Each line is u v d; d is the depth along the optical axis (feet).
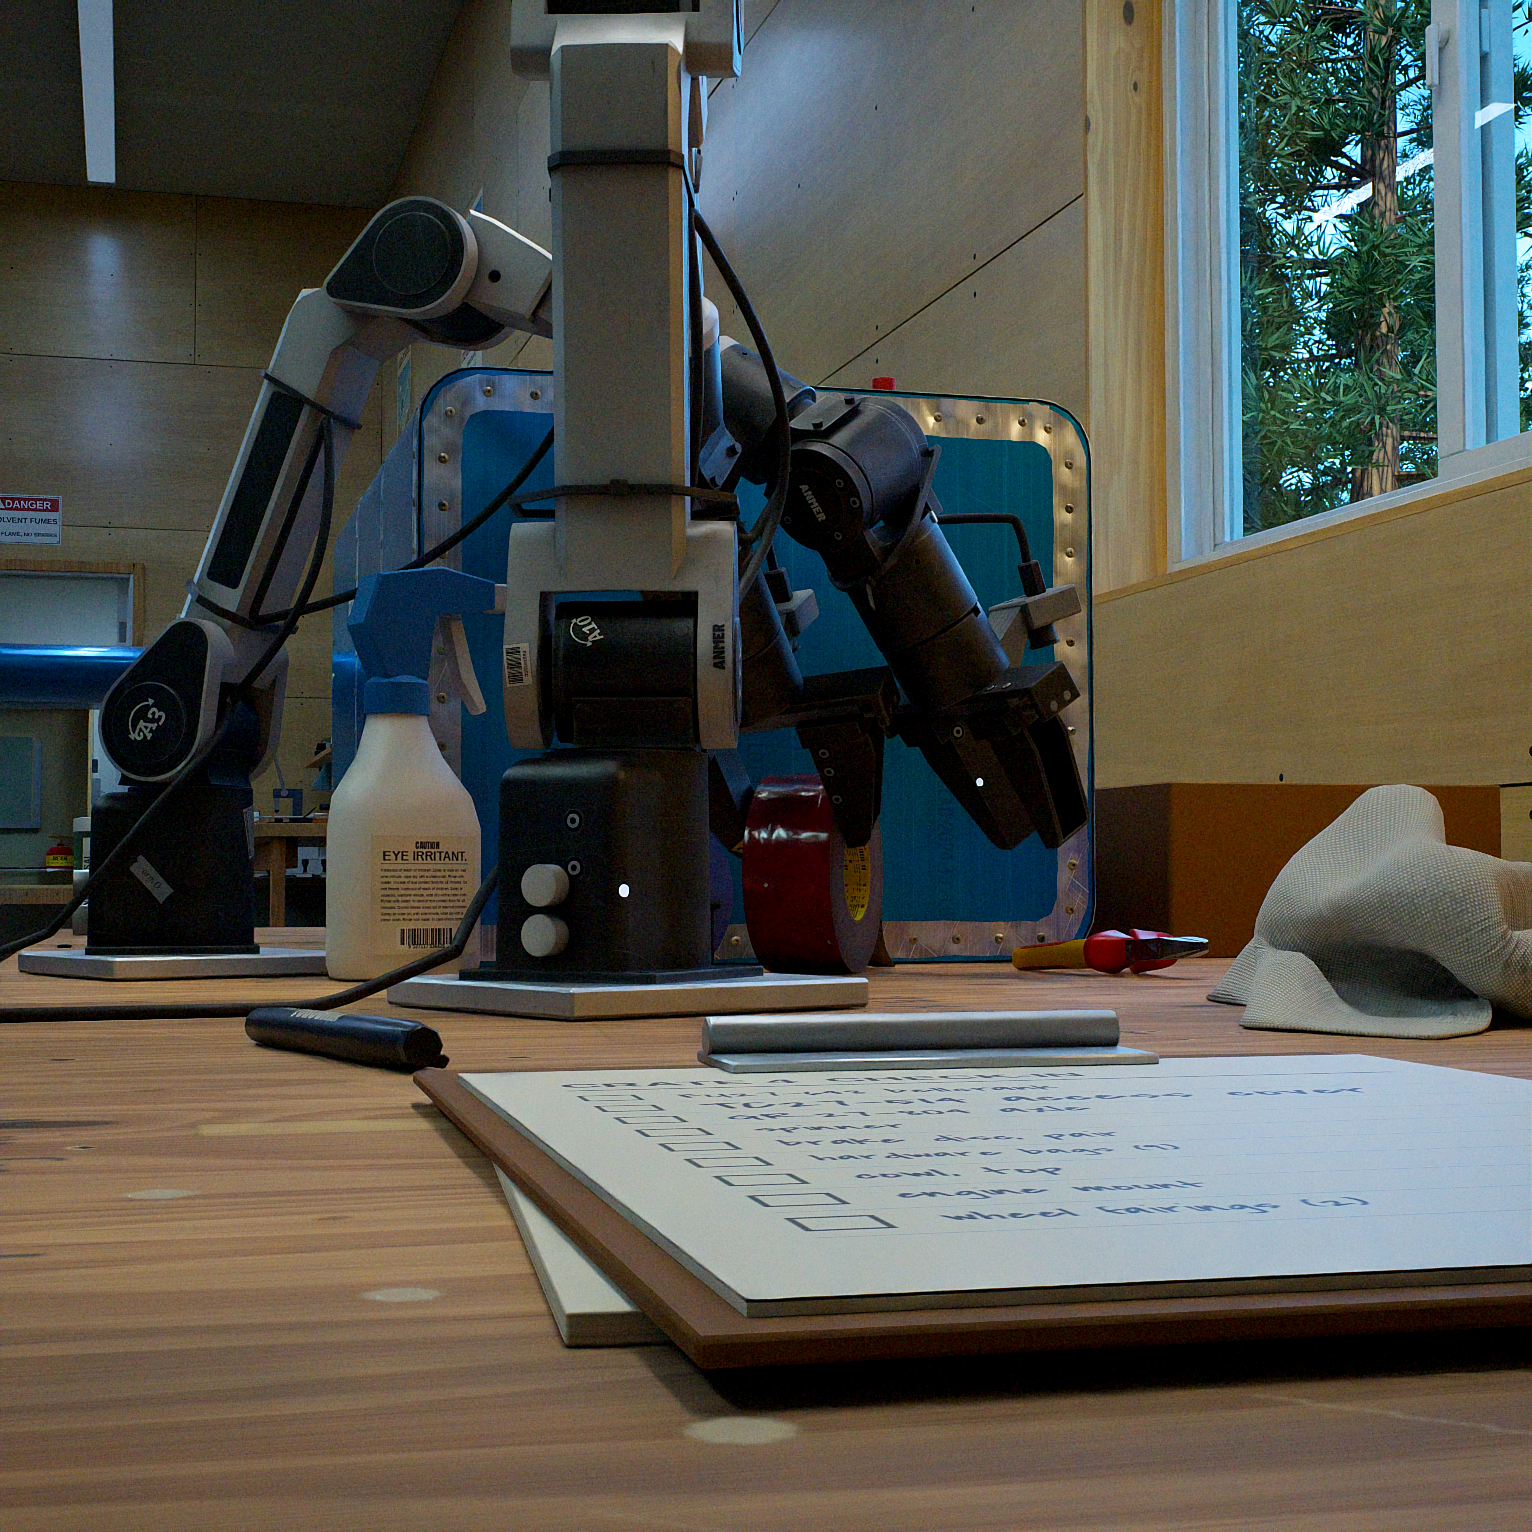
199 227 32.556
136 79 27.869
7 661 11.032
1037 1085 1.541
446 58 26.669
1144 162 8.762
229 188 32.257
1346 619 6.806
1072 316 8.817
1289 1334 0.771
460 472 4.358
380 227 3.949
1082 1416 0.716
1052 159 9.027
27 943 3.953
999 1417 0.715
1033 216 9.211
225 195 32.586
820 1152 1.163
